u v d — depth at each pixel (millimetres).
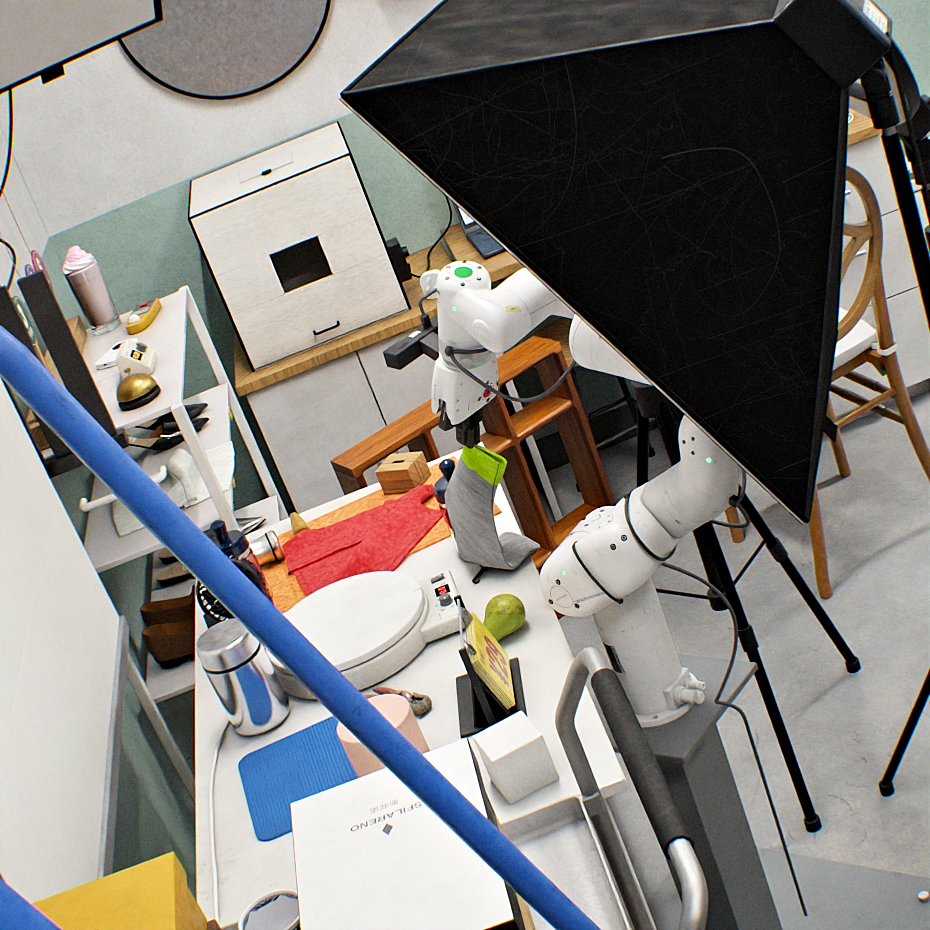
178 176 4034
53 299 2740
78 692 2484
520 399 2237
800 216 1772
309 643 1116
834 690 3166
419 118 1722
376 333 3750
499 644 2211
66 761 2284
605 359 2049
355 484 3435
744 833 2438
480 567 2509
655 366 1781
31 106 3908
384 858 1534
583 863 1723
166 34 3869
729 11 1801
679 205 1757
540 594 2373
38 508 2668
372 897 1486
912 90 2160
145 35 3862
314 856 1574
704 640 3489
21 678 2230
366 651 2289
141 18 2523
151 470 3352
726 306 1777
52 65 2499
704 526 2760
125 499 1046
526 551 2464
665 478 2077
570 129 1737
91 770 2388
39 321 2751
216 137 4012
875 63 1773
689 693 2263
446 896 1451
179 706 3518
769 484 1807
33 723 2204
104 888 1643
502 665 2162
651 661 2257
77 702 2457
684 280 1769
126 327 3401
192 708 3638
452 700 2202
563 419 3757
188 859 3070
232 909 1947
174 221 4074
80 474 3434
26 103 3904
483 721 2120
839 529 3689
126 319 3532
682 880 1341
